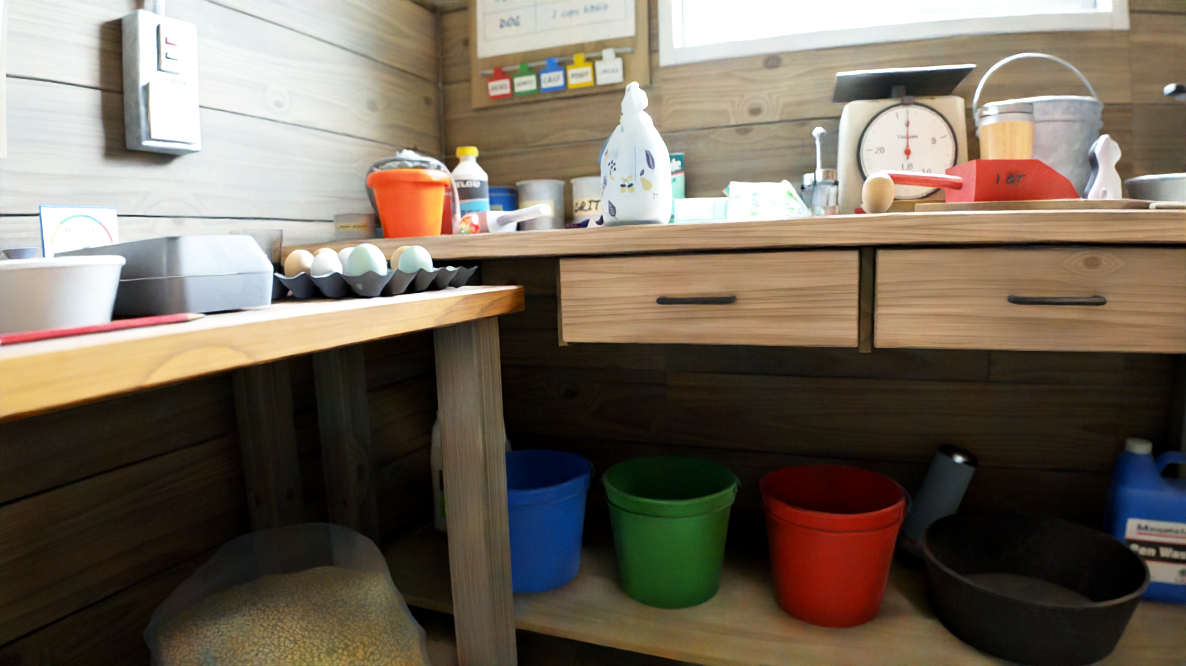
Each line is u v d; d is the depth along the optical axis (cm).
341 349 117.4
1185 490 99.9
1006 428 128.1
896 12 131.1
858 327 87.5
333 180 130.2
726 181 142.1
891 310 80.4
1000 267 75.0
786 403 144.3
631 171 90.5
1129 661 87.8
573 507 123.0
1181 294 67.5
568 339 97.5
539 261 157.3
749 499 150.6
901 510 103.9
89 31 81.2
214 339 46.4
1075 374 121.7
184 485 99.3
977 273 76.1
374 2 139.2
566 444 166.4
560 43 150.2
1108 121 113.0
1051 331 73.8
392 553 141.4
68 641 80.0
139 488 91.7
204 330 45.5
